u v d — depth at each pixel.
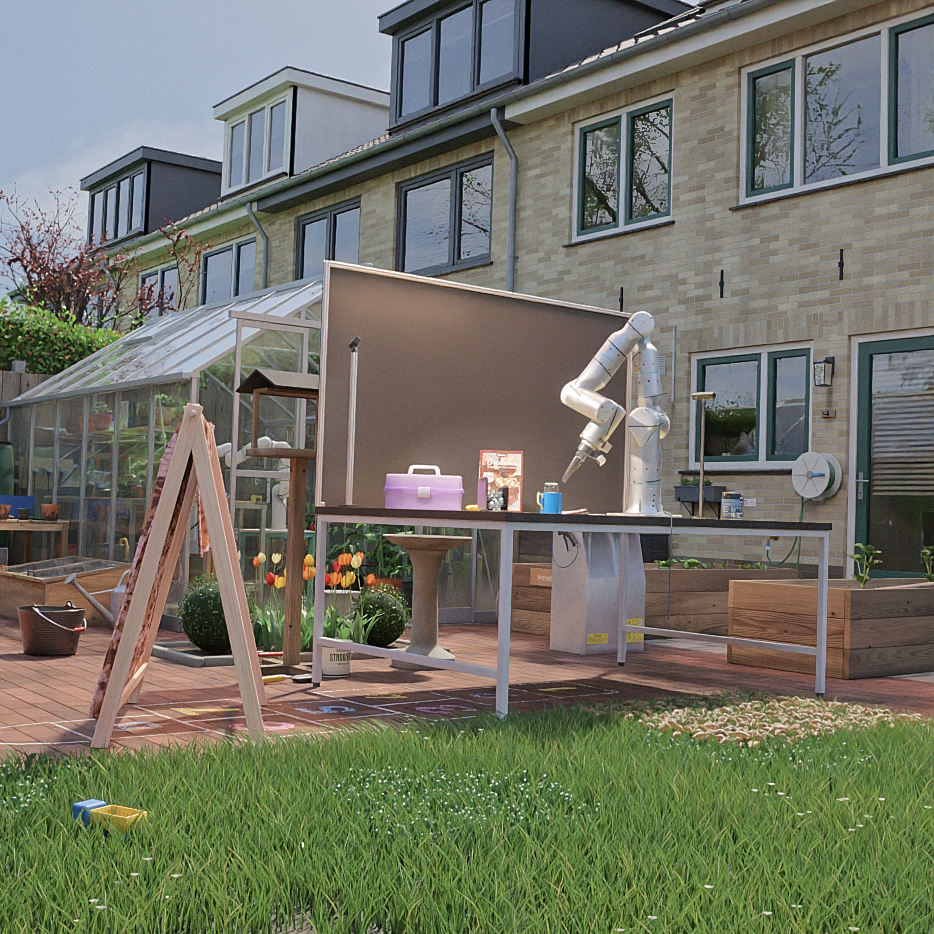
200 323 9.525
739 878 2.416
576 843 2.781
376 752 3.799
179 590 10.054
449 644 7.385
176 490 3.943
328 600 6.801
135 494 8.918
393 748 3.799
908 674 6.545
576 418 6.429
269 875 2.491
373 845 2.681
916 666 6.592
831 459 10.400
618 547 7.515
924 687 6.021
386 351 5.707
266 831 2.752
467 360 5.995
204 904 2.215
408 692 5.351
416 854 2.672
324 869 2.397
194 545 10.009
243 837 2.855
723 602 8.488
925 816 3.019
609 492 6.569
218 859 2.586
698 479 11.527
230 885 2.445
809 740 4.057
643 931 2.075
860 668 6.296
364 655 6.505
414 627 6.264
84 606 7.702
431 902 2.243
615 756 3.752
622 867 2.611
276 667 5.770
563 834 2.753
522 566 8.304
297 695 5.155
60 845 2.587
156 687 5.235
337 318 5.547
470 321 6.009
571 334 6.413
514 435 6.172
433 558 6.246
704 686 5.852
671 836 2.852
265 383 5.912
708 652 7.381
